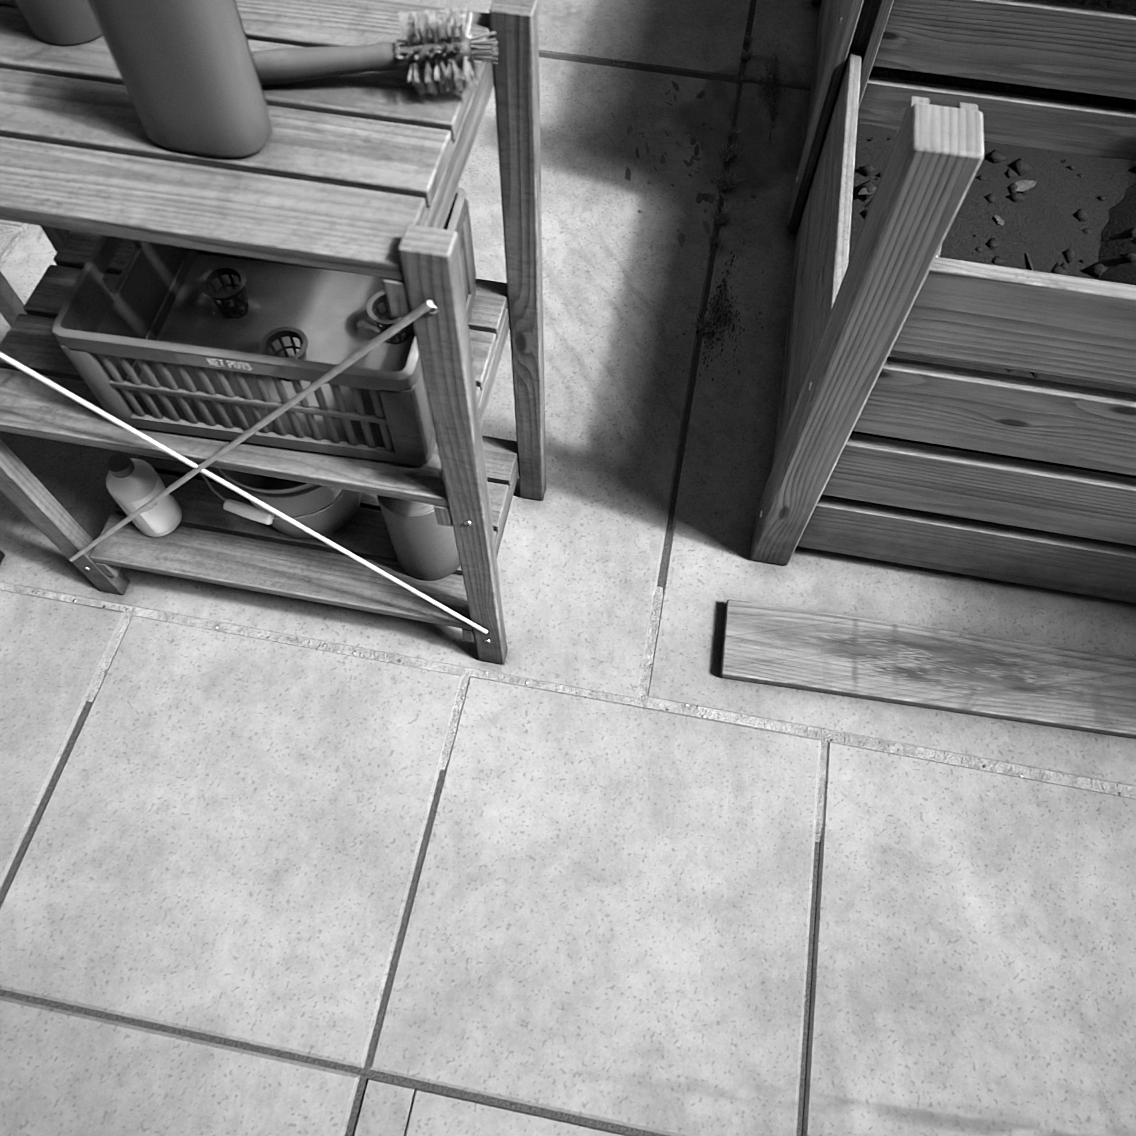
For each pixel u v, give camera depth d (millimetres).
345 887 1375
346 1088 1253
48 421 1139
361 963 1327
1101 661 1535
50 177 809
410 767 1461
